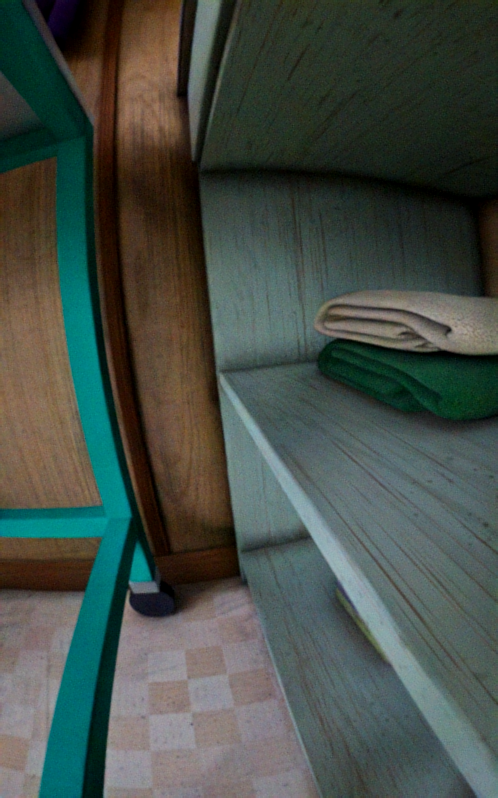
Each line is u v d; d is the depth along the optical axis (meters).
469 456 0.143
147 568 0.405
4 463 0.415
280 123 0.245
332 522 0.115
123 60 0.308
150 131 0.352
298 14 0.102
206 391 0.449
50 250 0.367
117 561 0.301
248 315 0.410
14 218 0.344
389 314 0.223
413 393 0.207
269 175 0.372
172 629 0.414
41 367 0.399
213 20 0.117
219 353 0.414
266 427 0.216
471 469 0.131
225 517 0.499
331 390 0.287
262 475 0.463
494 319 0.171
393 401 0.224
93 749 0.111
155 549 0.487
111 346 0.409
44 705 0.249
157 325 0.418
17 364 0.391
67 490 0.443
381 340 0.230
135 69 0.317
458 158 0.279
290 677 0.266
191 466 0.470
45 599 0.450
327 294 0.421
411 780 0.118
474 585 0.070
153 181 0.372
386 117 0.219
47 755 0.093
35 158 0.285
